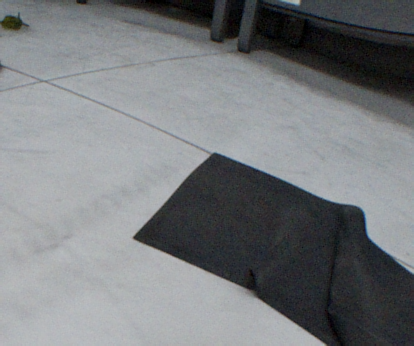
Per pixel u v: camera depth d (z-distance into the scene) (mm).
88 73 1055
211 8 2002
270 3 1322
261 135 868
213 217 618
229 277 526
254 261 551
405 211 698
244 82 1156
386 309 498
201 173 710
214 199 654
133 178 682
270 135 875
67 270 521
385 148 924
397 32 1162
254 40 1703
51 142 754
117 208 619
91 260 536
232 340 455
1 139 754
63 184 656
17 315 467
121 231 581
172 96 981
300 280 530
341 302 486
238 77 1187
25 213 598
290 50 1665
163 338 454
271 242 582
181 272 529
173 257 549
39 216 595
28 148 734
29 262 527
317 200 686
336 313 476
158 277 521
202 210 629
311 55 1659
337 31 1640
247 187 691
